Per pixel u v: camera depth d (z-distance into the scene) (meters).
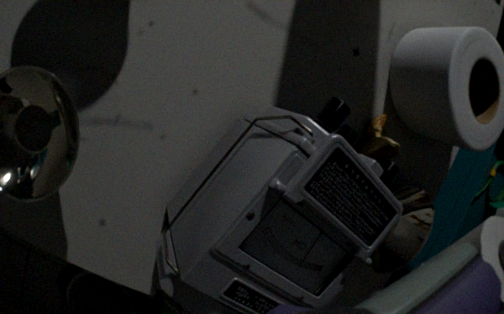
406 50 0.361
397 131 0.416
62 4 0.257
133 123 0.316
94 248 0.334
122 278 0.354
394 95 0.390
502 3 0.436
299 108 0.366
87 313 0.884
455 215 0.514
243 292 0.238
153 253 0.358
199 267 0.222
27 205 0.297
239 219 0.220
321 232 0.254
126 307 1.049
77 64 0.281
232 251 0.224
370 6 0.358
